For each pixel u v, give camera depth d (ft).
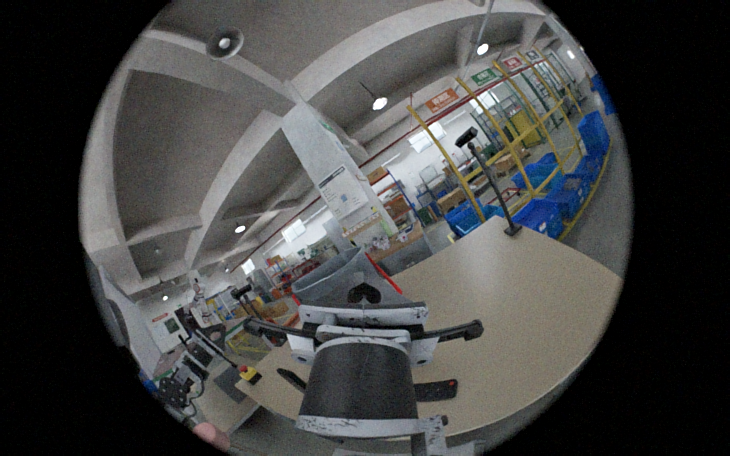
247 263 33.779
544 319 0.411
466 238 2.246
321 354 0.215
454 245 2.332
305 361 0.246
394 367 0.177
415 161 21.110
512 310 0.703
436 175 20.006
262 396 0.856
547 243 0.849
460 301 1.220
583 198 1.868
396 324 0.311
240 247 25.691
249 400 1.916
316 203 25.929
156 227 6.779
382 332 0.259
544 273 0.679
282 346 2.053
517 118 10.013
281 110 6.616
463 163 17.325
